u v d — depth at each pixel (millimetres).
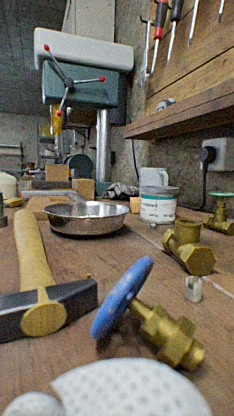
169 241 303
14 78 3568
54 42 910
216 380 129
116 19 1283
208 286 230
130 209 634
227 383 128
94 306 187
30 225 334
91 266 268
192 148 689
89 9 1244
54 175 955
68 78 935
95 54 963
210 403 116
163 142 845
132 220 503
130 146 1145
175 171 774
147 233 407
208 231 432
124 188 755
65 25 1443
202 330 168
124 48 995
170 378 74
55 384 92
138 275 133
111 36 1299
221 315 186
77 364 137
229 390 124
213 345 154
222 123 528
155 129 626
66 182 970
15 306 153
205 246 251
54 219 359
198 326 172
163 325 135
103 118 1073
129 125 788
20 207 623
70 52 933
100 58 971
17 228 333
